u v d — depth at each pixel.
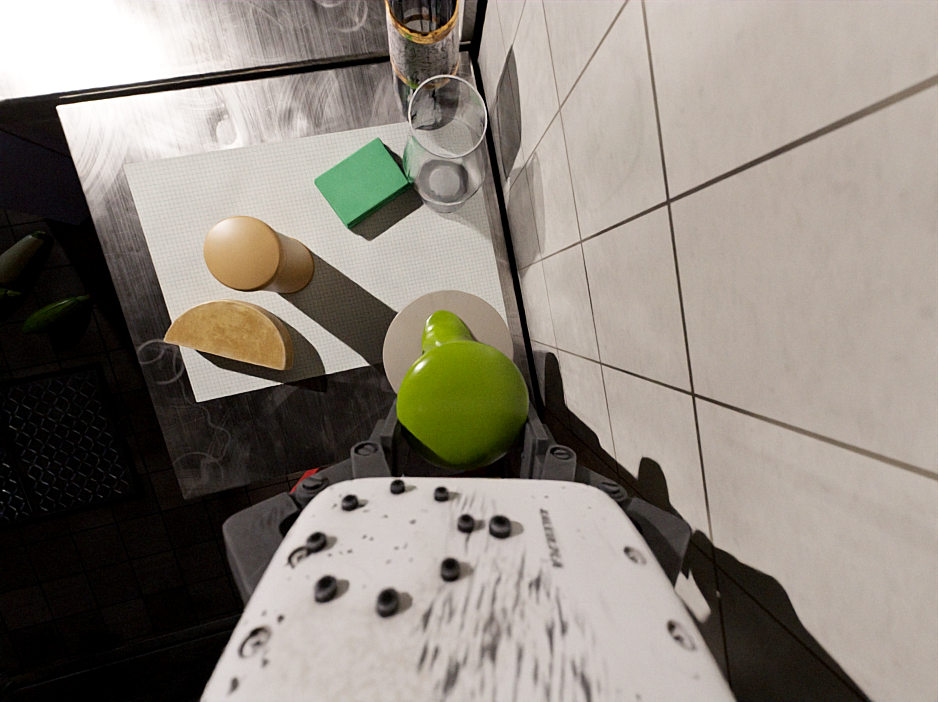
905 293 0.089
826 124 0.097
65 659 1.213
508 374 0.154
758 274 0.127
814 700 0.143
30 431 1.127
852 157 0.093
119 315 1.126
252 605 0.069
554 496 0.103
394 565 0.075
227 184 0.409
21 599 1.176
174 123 0.397
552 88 0.256
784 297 0.119
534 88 0.288
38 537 1.163
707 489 0.180
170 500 1.202
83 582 1.195
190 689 1.062
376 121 0.422
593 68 0.201
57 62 0.378
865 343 0.099
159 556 1.216
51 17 0.374
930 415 0.089
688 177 0.149
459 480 0.109
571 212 0.269
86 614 1.206
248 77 0.410
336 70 0.411
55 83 0.380
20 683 1.200
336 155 0.420
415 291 0.447
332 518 0.090
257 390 0.437
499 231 0.453
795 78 0.102
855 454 0.108
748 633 0.173
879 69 0.085
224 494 1.221
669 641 0.065
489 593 0.069
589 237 0.249
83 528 1.177
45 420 1.129
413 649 0.059
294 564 0.078
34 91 0.378
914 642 0.103
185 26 0.389
